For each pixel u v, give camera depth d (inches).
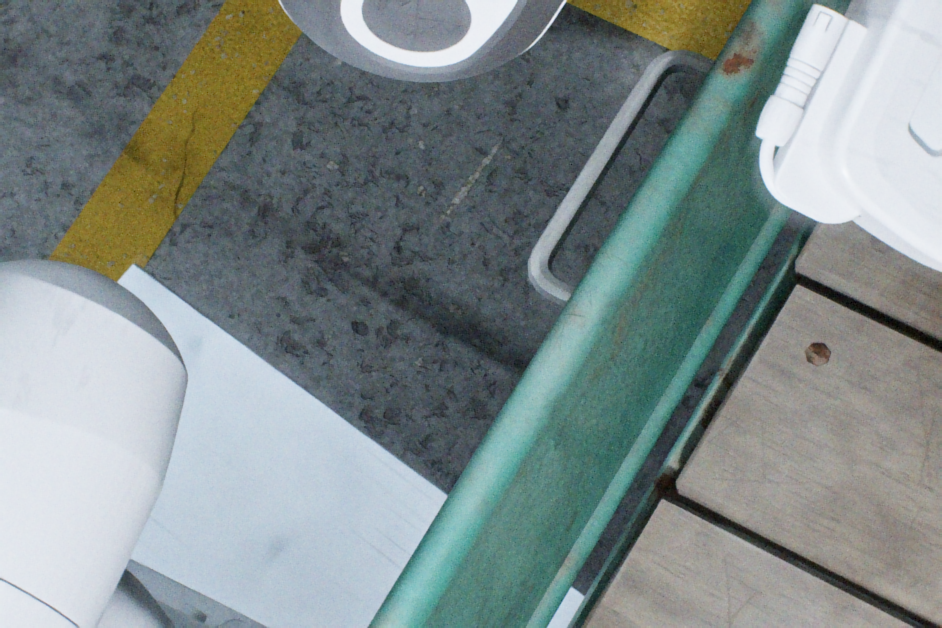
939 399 47.20
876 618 45.77
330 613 49.74
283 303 75.43
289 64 78.51
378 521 50.36
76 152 78.12
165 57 79.07
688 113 40.20
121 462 36.15
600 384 42.02
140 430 36.46
